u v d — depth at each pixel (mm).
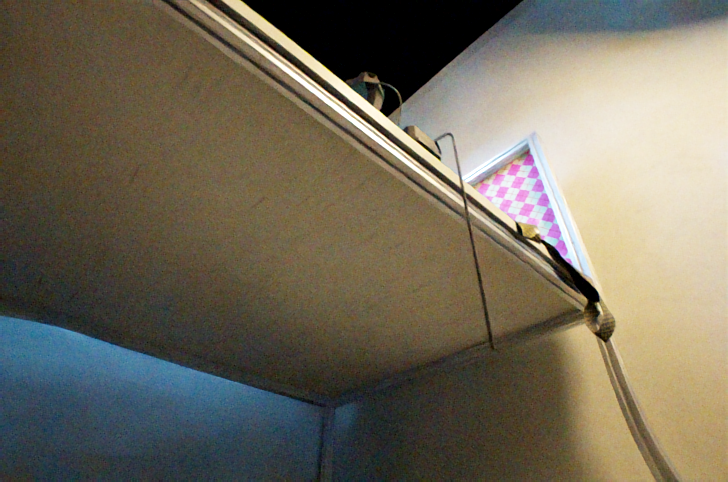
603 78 1617
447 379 1535
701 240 1103
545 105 1805
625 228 1276
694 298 1055
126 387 1437
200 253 952
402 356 1381
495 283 1012
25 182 786
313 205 812
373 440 1670
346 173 742
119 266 1007
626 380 929
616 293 1207
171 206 828
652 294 1129
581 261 1158
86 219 868
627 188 1331
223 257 961
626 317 1154
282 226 866
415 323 1192
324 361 1435
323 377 1558
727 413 944
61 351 1356
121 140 699
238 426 1651
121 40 560
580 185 1480
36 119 669
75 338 1399
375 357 1395
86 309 1196
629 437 1024
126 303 1155
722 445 934
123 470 1323
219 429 1593
